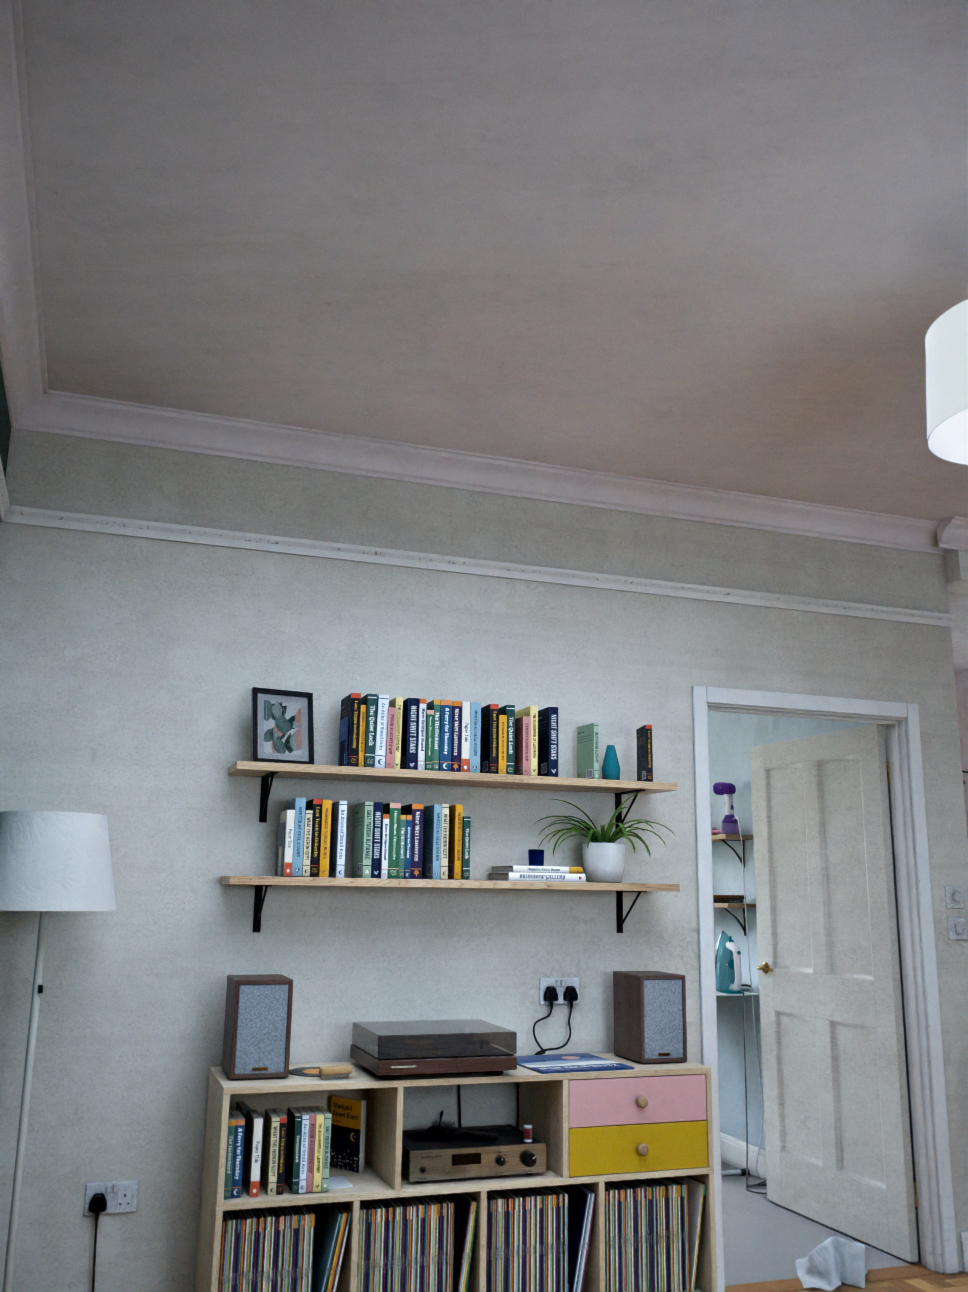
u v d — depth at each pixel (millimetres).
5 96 2155
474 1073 3289
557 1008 3750
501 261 2745
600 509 4201
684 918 3973
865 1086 4429
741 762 5819
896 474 4096
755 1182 5239
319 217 2576
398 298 2926
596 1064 3458
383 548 3854
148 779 3465
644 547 4231
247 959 3453
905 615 4562
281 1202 2986
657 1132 3374
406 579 3884
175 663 3564
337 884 3375
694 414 3608
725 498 4307
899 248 2662
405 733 3597
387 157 2360
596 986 3812
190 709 3550
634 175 2406
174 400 3567
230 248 2708
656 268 2765
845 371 3294
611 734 4025
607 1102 3341
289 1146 3125
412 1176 3149
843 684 4407
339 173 2416
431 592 3905
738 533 4387
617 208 2524
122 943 3344
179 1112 3302
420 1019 3592
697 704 4149
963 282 2805
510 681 3936
